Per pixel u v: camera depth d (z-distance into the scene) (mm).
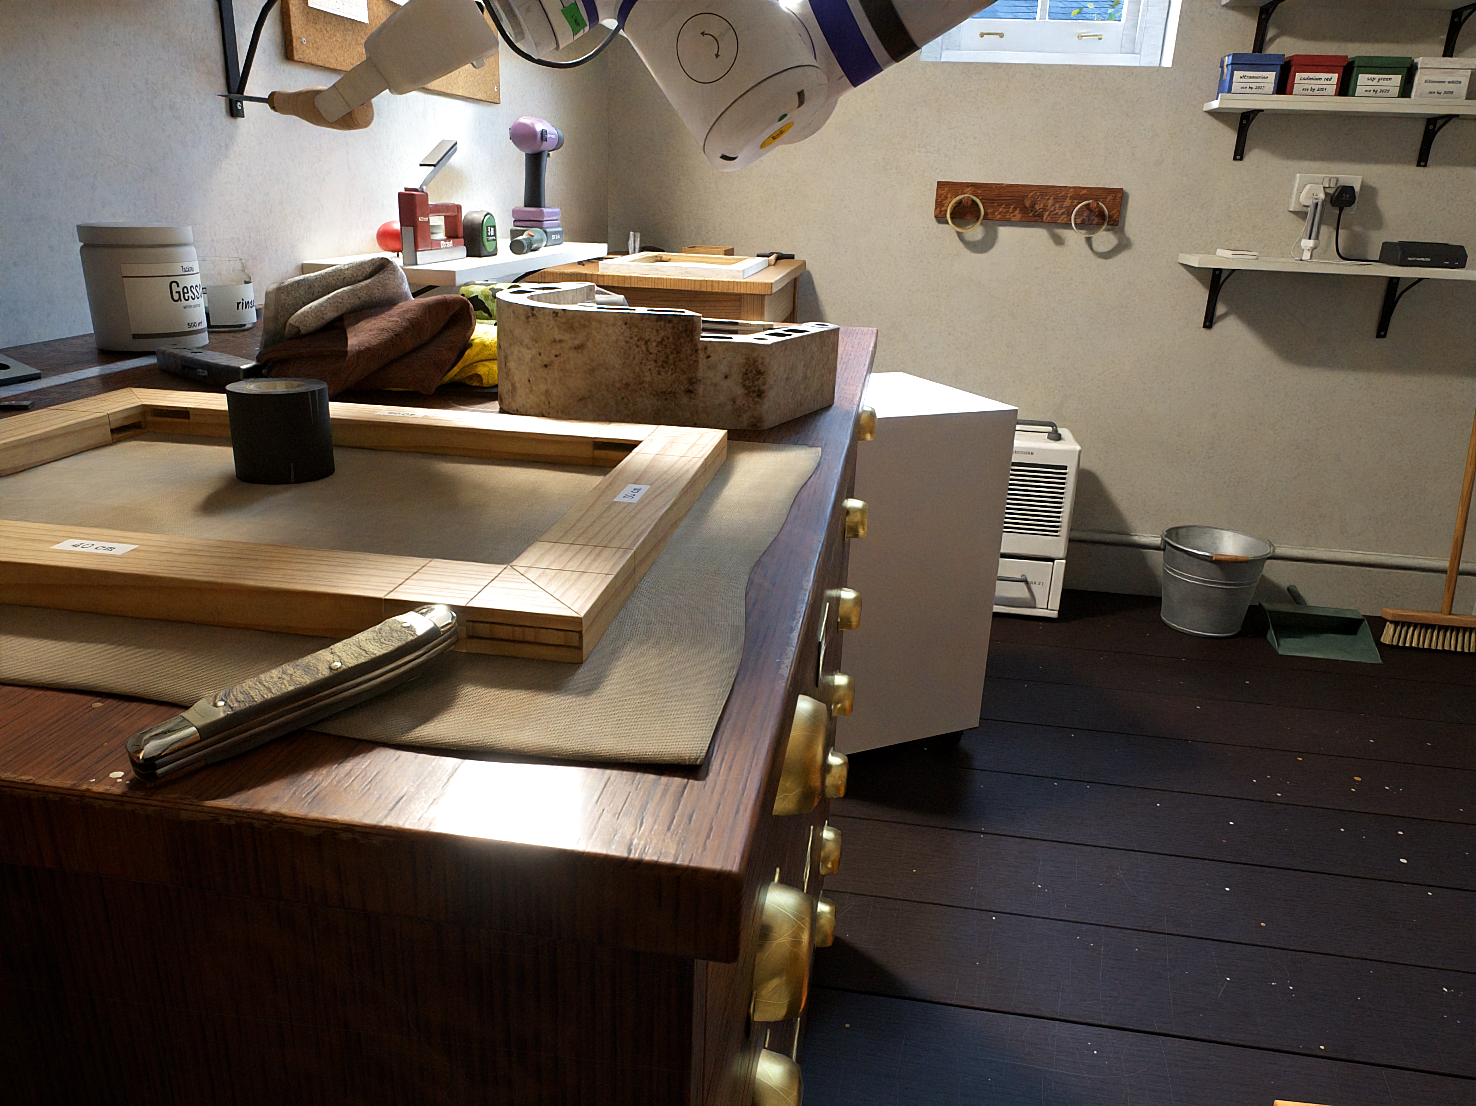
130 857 284
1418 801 1960
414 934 296
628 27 725
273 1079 323
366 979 304
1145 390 2775
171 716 320
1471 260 2561
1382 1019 1427
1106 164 2616
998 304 2762
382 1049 312
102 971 319
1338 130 2516
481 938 292
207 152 1211
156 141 1128
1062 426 2837
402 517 510
